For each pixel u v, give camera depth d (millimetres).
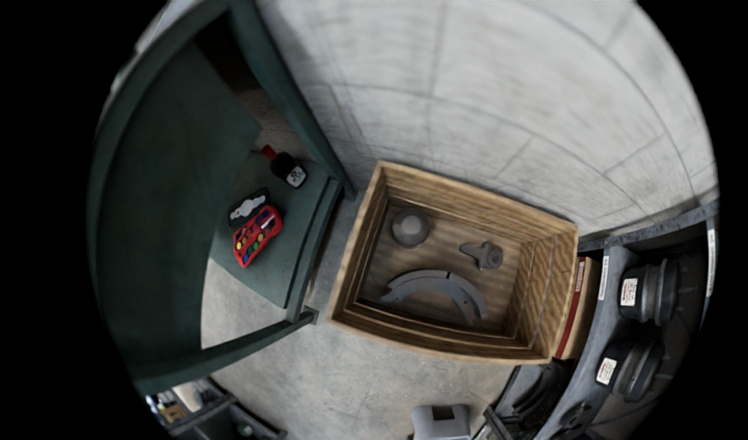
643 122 99
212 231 255
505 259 749
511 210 494
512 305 670
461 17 136
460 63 205
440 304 709
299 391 638
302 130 399
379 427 592
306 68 264
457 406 612
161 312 113
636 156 157
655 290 169
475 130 329
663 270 155
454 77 233
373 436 568
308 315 702
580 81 136
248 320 729
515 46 146
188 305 187
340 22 169
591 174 278
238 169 292
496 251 717
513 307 657
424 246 767
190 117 142
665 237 220
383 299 605
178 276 170
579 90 149
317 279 797
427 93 281
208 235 246
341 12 151
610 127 161
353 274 507
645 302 198
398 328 496
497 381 657
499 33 139
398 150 487
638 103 86
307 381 660
